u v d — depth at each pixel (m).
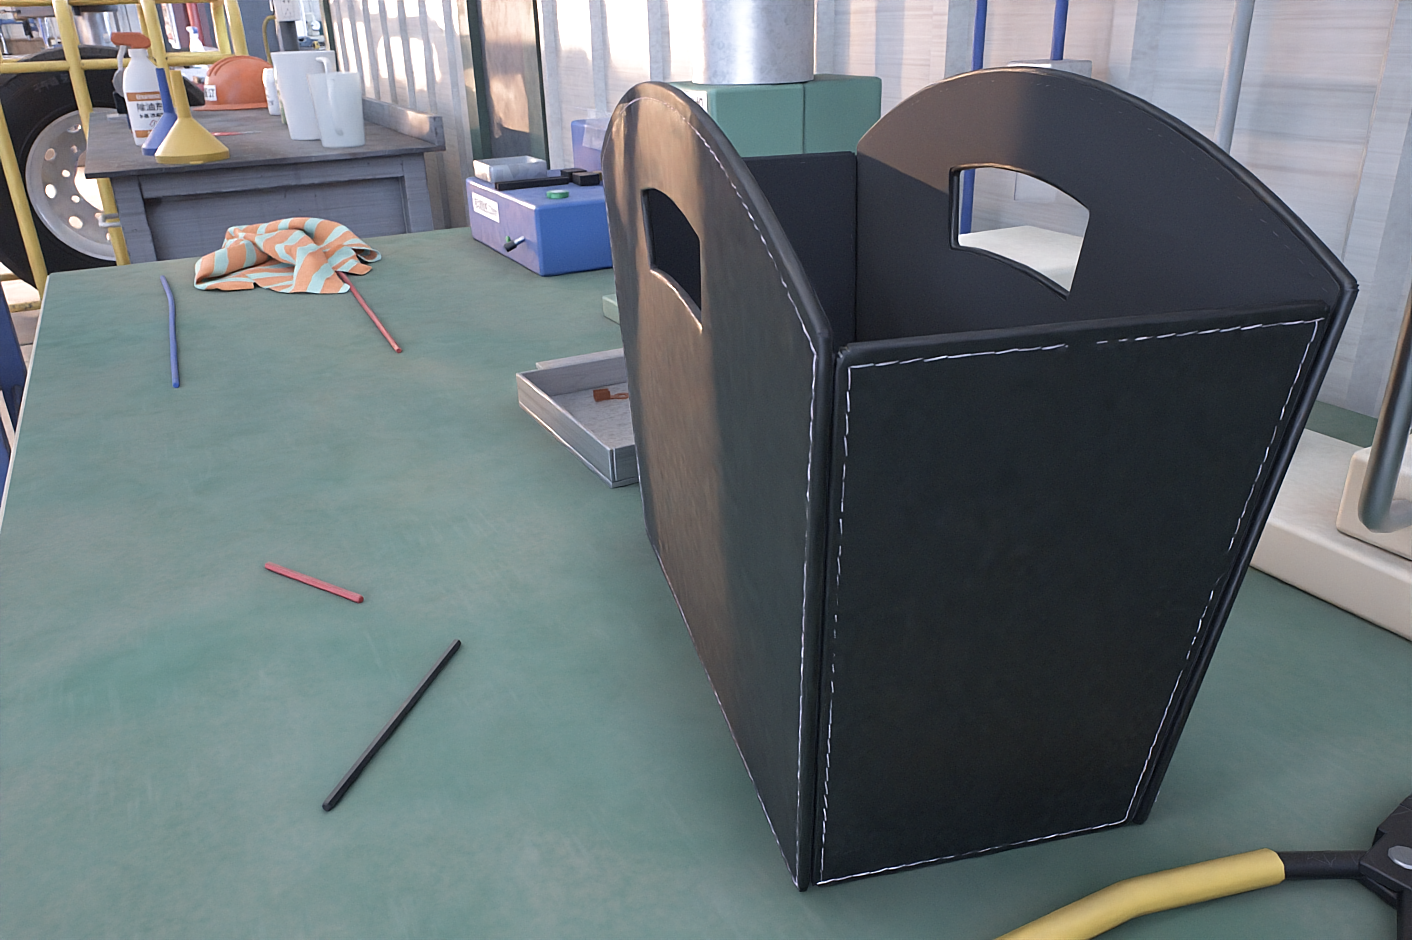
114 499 0.633
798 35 0.840
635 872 0.348
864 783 0.315
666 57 1.565
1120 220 0.340
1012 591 0.287
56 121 4.116
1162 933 0.319
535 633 0.484
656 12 1.554
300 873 0.351
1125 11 0.835
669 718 0.423
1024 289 0.401
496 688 0.445
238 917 0.335
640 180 0.420
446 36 2.490
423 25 2.663
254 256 1.176
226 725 0.426
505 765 0.399
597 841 0.361
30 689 0.453
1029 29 0.944
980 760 0.322
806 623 0.275
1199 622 0.311
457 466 0.666
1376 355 0.727
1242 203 0.288
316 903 0.339
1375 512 0.438
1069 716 0.321
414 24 2.767
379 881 0.347
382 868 0.352
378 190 2.399
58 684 0.456
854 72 1.178
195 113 3.360
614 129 0.464
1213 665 0.447
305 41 11.556
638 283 0.464
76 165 7.532
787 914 0.330
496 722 0.423
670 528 0.484
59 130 4.170
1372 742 0.398
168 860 0.358
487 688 0.445
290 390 0.811
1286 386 0.270
